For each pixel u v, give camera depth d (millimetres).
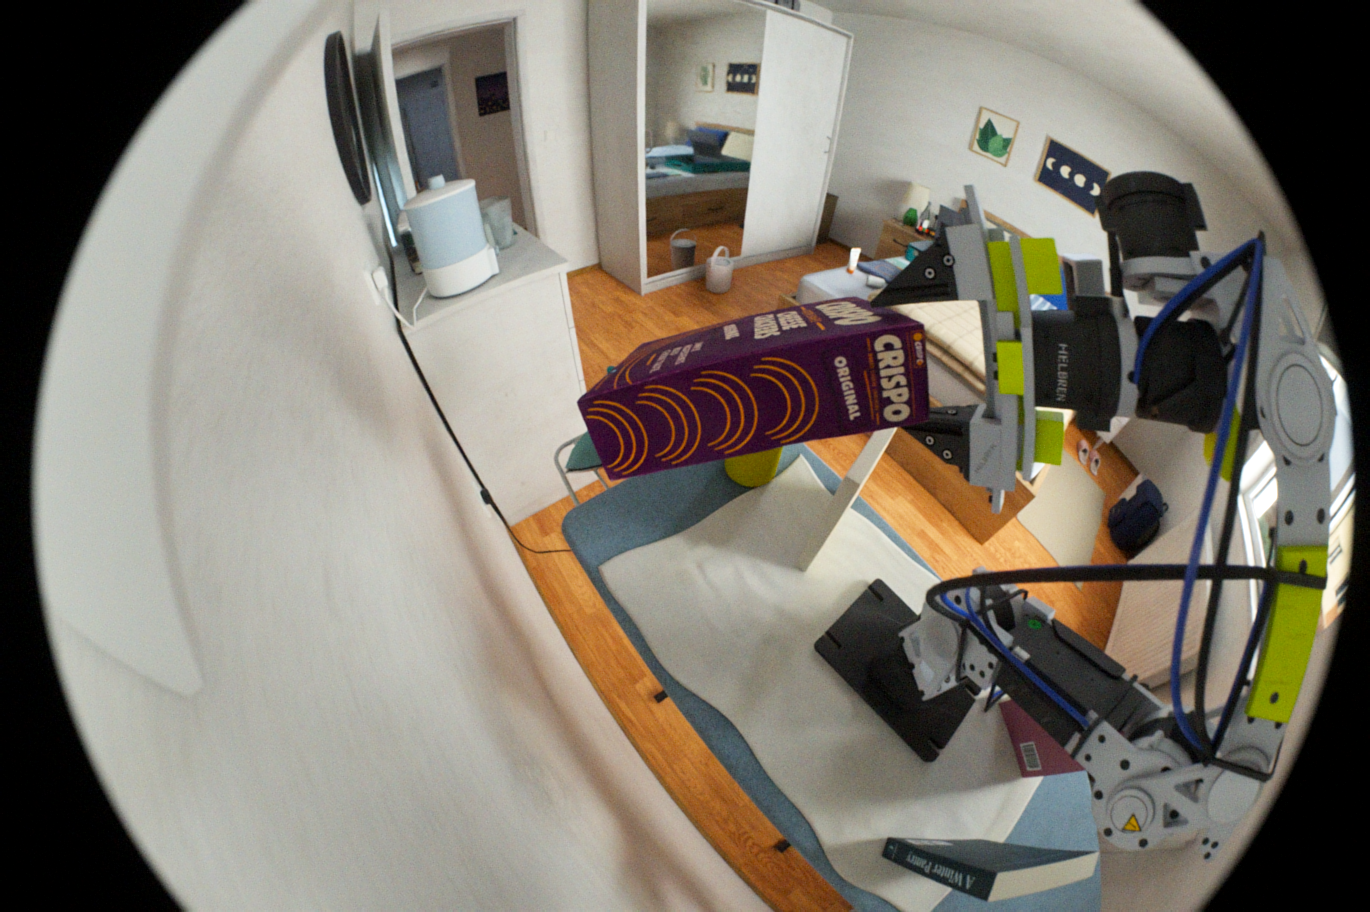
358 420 295
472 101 2059
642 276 2409
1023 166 1576
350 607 157
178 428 58
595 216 2451
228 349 98
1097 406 137
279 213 160
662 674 409
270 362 145
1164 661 628
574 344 1108
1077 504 1671
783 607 457
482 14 880
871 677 395
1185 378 84
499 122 2376
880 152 2442
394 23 621
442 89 3122
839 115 2092
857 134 2478
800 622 446
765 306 2516
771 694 397
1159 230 69
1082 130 987
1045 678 183
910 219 2495
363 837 68
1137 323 110
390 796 98
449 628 297
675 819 716
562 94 1606
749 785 341
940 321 1382
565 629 1271
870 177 2682
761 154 2156
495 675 343
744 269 2861
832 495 553
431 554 360
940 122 1850
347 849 57
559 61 1403
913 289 199
